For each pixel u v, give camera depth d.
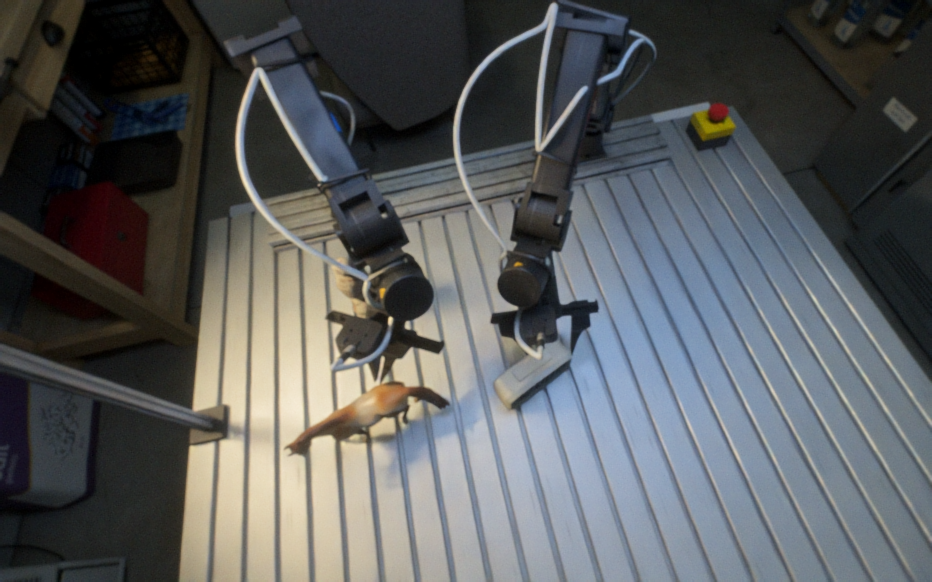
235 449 0.762
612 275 0.866
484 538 0.676
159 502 1.424
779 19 2.193
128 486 1.454
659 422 0.735
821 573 0.626
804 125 1.962
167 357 1.658
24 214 1.677
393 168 2.013
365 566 0.669
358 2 1.408
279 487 0.740
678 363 0.777
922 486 0.667
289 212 0.942
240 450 0.761
